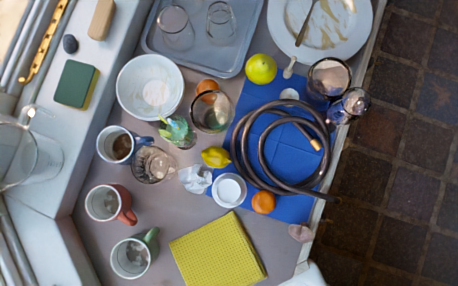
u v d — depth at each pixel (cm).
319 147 79.8
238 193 72.0
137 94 80.3
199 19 85.0
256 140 81.9
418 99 180.2
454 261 170.7
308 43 82.5
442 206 173.8
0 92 67.9
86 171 80.5
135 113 75.8
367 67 90.8
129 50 81.2
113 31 76.4
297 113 82.7
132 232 79.5
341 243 171.7
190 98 83.1
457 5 186.1
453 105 179.8
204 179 79.8
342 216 173.2
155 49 84.0
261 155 80.1
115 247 69.9
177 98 78.4
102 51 75.9
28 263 70.8
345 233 172.3
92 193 72.7
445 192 174.6
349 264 170.6
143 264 78.0
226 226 78.6
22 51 71.3
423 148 177.2
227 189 72.1
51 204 72.1
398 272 170.3
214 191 76.7
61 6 74.6
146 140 73.6
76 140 73.7
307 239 76.3
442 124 178.8
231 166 81.2
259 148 80.3
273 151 81.6
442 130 178.3
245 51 82.2
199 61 83.7
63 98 71.4
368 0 82.3
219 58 83.8
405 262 170.7
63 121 74.1
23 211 71.9
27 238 71.3
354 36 81.5
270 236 79.5
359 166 176.1
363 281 169.8
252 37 84.9
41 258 70.8
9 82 70.6
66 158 73.2
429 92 180.5
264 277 77.3
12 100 72.0
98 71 74.3
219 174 81.0
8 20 185.9
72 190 76.1
